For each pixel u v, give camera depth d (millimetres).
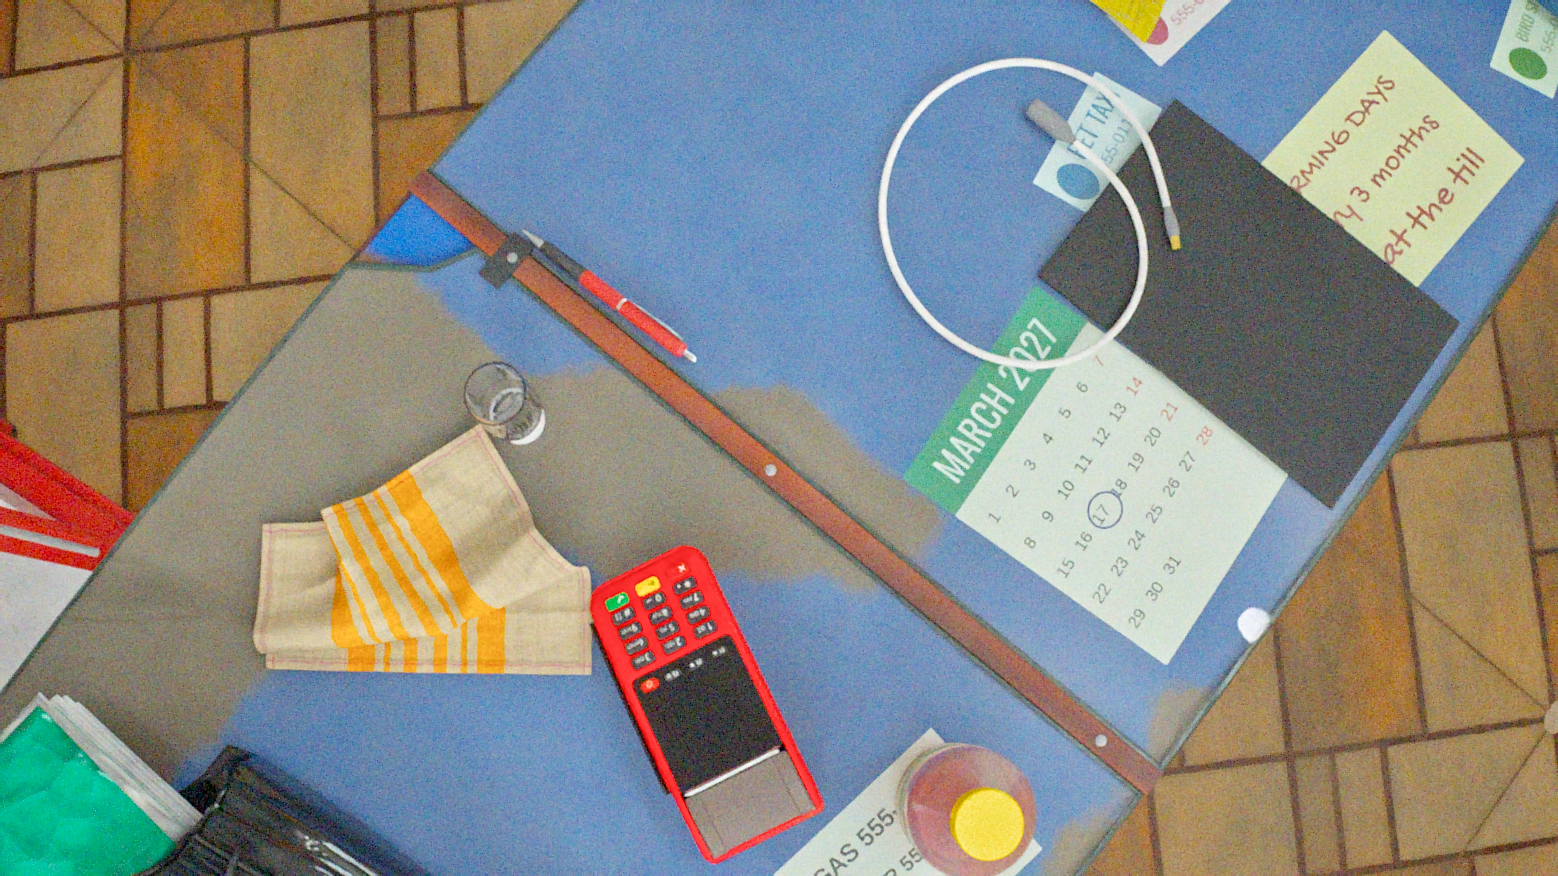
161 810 856
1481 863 1780
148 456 1893
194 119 1965
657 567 917
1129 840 1796
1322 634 1830
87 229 1944
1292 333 948
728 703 883
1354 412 939
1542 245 1903
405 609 912
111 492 1887
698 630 897
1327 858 1787
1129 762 910
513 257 966
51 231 1945
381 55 1973
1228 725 1815
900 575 931
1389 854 1785
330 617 913
